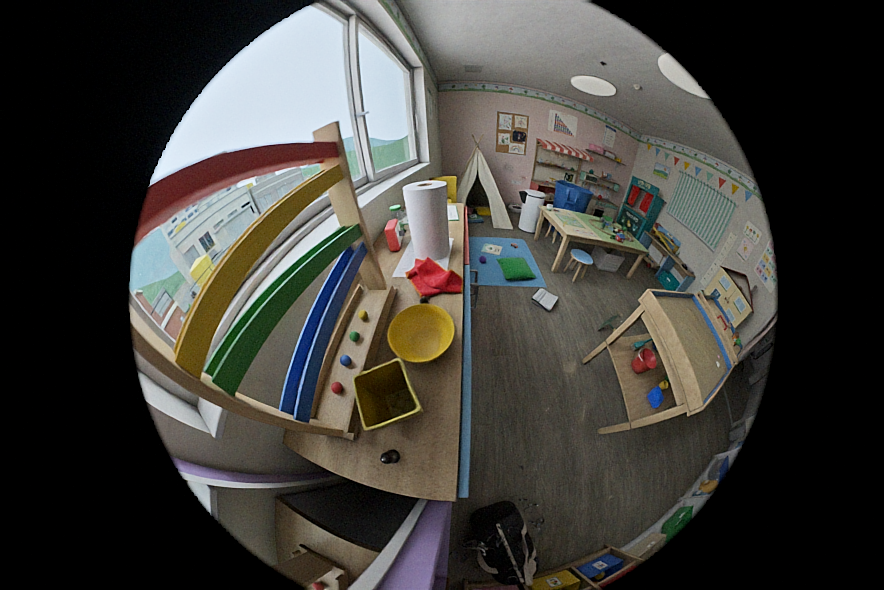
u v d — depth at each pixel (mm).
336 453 197
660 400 440
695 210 780
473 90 1557
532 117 1791
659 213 1580
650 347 721
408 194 402
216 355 67
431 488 174
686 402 199
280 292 146
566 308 1396
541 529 340
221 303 69
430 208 425
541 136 2022
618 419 701
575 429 744
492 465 679
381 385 268
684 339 334
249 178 84
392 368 253
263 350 209
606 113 1263
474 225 2502
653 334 477
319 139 172
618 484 384
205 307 51
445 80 1417
